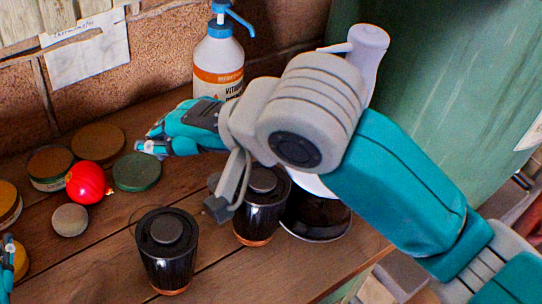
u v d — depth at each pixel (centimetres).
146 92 91.4
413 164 27.9
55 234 73.4
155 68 87.9
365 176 26.7
